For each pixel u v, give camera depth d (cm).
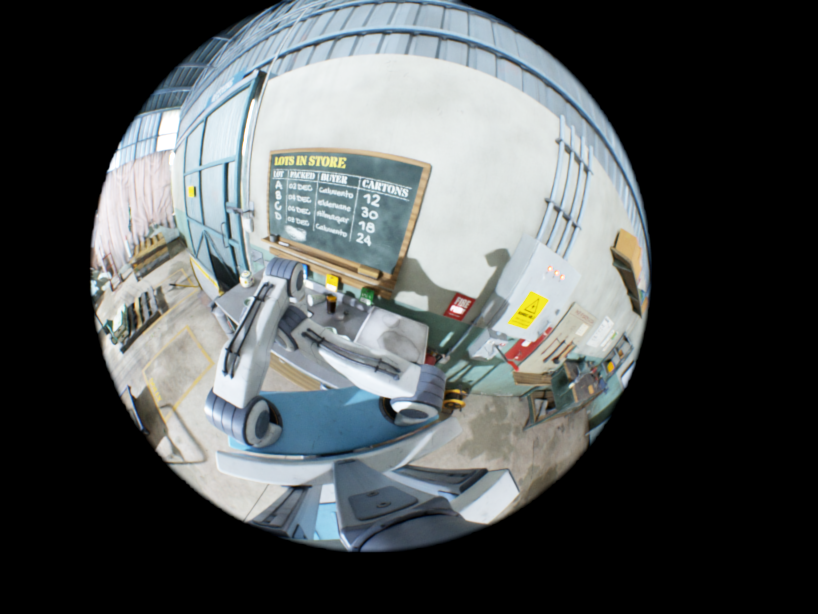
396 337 79.8
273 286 31.1
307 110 65.7
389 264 95.8
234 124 72.9
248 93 52.6
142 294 83.7
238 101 60.8
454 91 41.5
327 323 101.2
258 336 23.1
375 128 64.7
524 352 91.2
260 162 91.0
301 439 20.6
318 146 76.7
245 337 21.5
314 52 44.4
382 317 90.3
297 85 55.7
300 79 52.7
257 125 75.9
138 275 94.2
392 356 29.4
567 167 31.9
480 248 76.3
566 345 68.4
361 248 96.7
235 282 165.7
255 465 8.6
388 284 92.5
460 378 129.6
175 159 136.2
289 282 33.7
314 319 101.3
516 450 52.9
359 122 64.7
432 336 113.7
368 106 58.8
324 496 23.2
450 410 122.5
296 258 117.0
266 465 9.7
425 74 40.1
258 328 24.2
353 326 103.8
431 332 112.2
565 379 63.0
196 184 125.2
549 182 43.5
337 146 74.4
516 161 48.4
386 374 25.8
